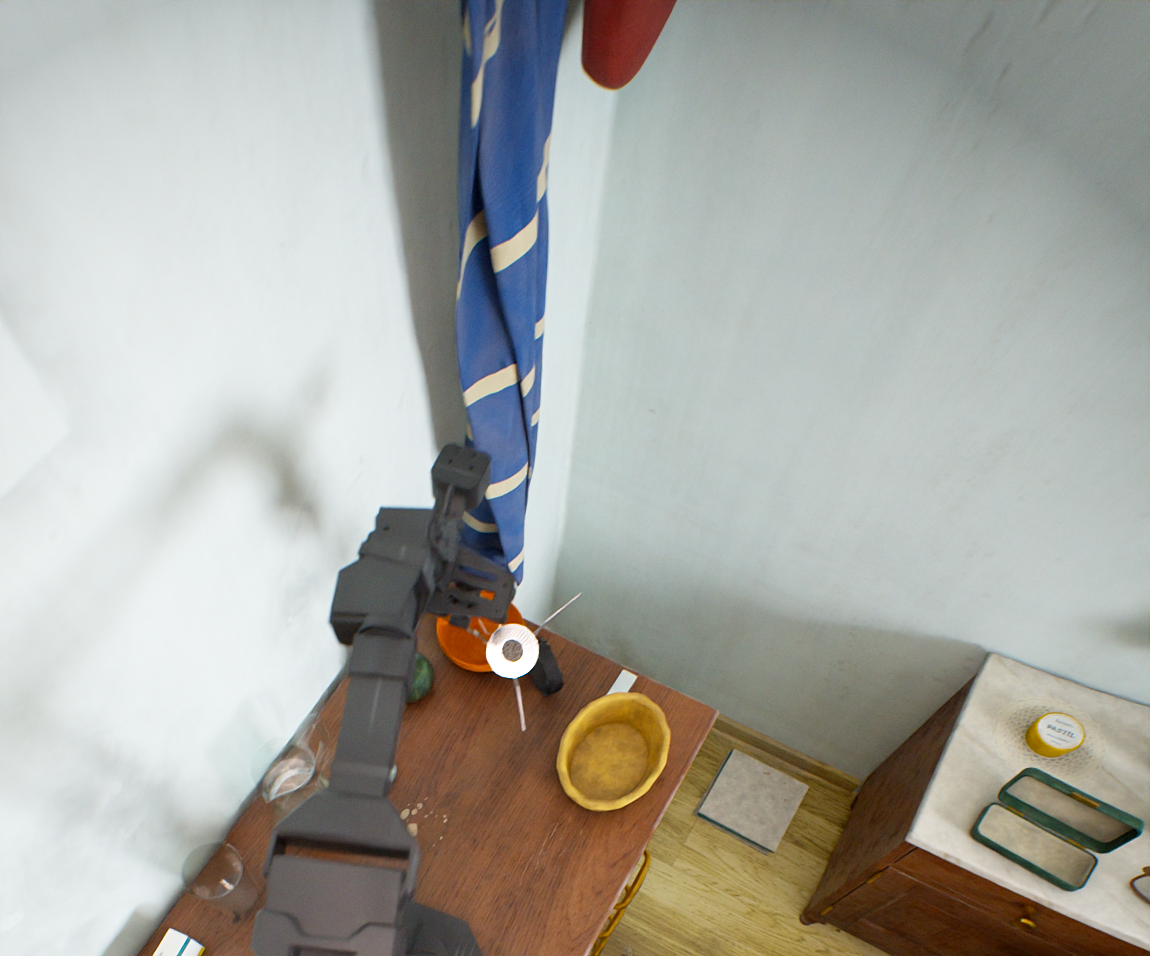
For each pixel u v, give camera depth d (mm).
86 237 535
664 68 1035
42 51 497
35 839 735
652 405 1372
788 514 1411
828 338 1147
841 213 1041
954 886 1390
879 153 995
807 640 1638
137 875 911
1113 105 929
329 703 1094
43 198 509
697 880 1902
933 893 1443
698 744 1069
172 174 571
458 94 804
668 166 1091
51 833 750
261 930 523
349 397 843
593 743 1062
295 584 915
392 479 1000
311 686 1064
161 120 556
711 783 1976
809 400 1227
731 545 1534
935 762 1422
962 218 1003
